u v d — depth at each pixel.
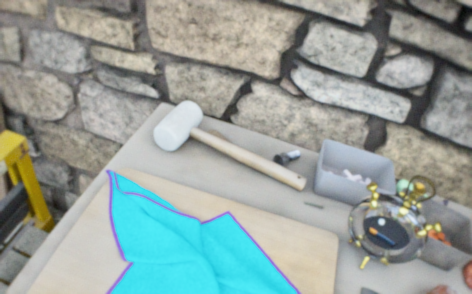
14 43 0.975
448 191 0.872
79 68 0.970
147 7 0.784
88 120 1.109
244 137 0.811
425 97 0.766
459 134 0.748
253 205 0.674
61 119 1.177
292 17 0.718
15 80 1.077
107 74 0.946
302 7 0.714
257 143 0.803
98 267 0.517
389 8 0.658
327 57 0.737
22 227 1.257
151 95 0.966
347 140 0.875
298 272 0.567
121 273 0.516
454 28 0.639
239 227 0.609
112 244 0.548
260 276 0.541
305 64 0.806
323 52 0.732
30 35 0.948
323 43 0.720
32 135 1.301
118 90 1.012
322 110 0.842
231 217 0.621
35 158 1.370
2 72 1.075
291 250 0.595
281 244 0.600
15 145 1.000
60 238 0.559
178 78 0.898
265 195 0.697
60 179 1.396
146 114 1.012
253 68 0.831
